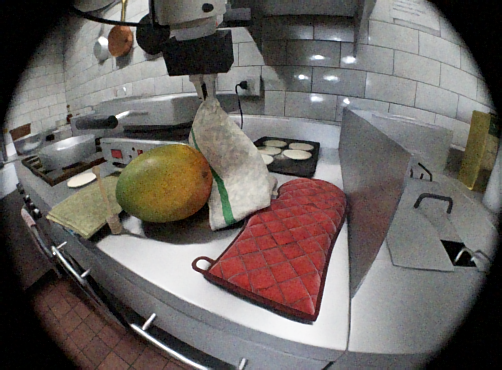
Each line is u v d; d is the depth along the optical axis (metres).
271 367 0.200
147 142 0.425
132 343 0.732
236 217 0.277
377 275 0.201
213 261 0.213
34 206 0.483
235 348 0.201
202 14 0.171
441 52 0.421
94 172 0.222
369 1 0.364
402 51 0.493
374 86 0.588
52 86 1.128
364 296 0.177
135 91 0.972
